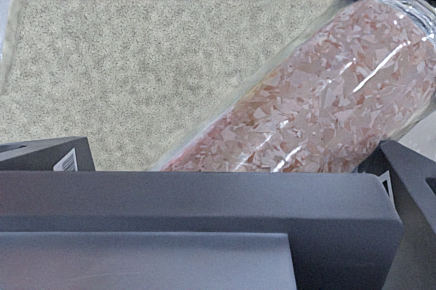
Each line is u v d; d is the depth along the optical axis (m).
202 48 0.367
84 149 0.096
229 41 0.368
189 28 0.356
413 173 0.084
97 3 0.333
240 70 0.384
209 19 0.356
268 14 0.364
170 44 0.360
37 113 0.367
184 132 0.403
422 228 0.073
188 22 0.354
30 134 0.375
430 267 0.071
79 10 0.333
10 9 0.324
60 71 0.353
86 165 0.097
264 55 0.381
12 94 0.355
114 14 0.339
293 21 0.371
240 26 0.364
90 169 0.100
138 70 0.365
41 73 0.350
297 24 0.373
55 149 0.080
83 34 0.342
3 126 0.366
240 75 0.386
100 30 0.343
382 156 0.092
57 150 0.081
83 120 0.378
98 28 0.342
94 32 0.343
